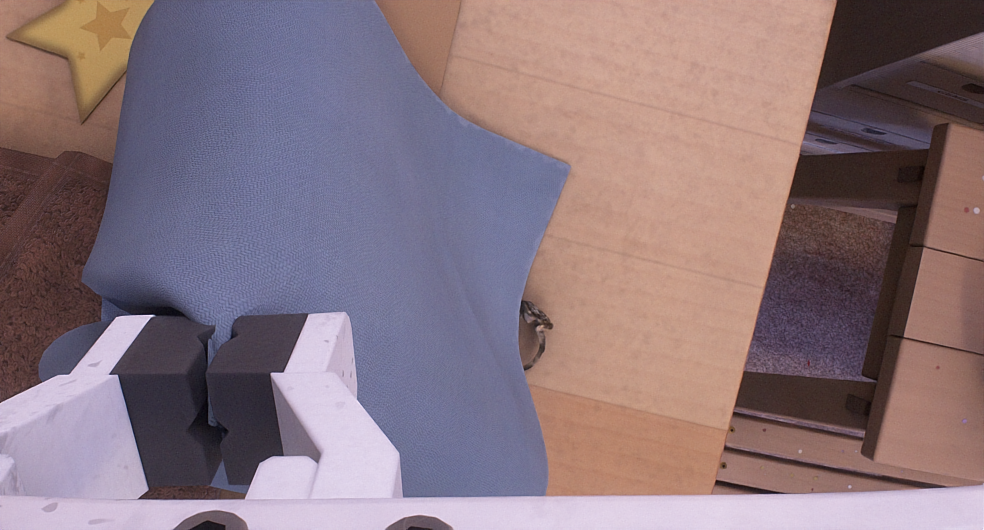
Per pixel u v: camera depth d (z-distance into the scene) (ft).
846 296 3.409
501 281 0.788
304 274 0.417
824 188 2.209
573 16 0.818
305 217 0.441
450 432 0.546
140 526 0.205
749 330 0.846
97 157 0.790
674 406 0.843
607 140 0.826
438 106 0.771
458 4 0.804
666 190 0.833
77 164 0.742
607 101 0.825
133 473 0.336
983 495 0.210
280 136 0.474
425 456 0.524
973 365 1.733
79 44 0.781
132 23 0.784
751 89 0.835
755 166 0.839
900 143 2.784
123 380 0.322
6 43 0.778
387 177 0.575
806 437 2.567
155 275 0.377
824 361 3.414
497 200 0.803
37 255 0.703
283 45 0.537
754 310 0.846
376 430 0.280
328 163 0.489
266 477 0.258
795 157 0.843
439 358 0.548
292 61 0.529
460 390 0.568
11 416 0.290
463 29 0.811
